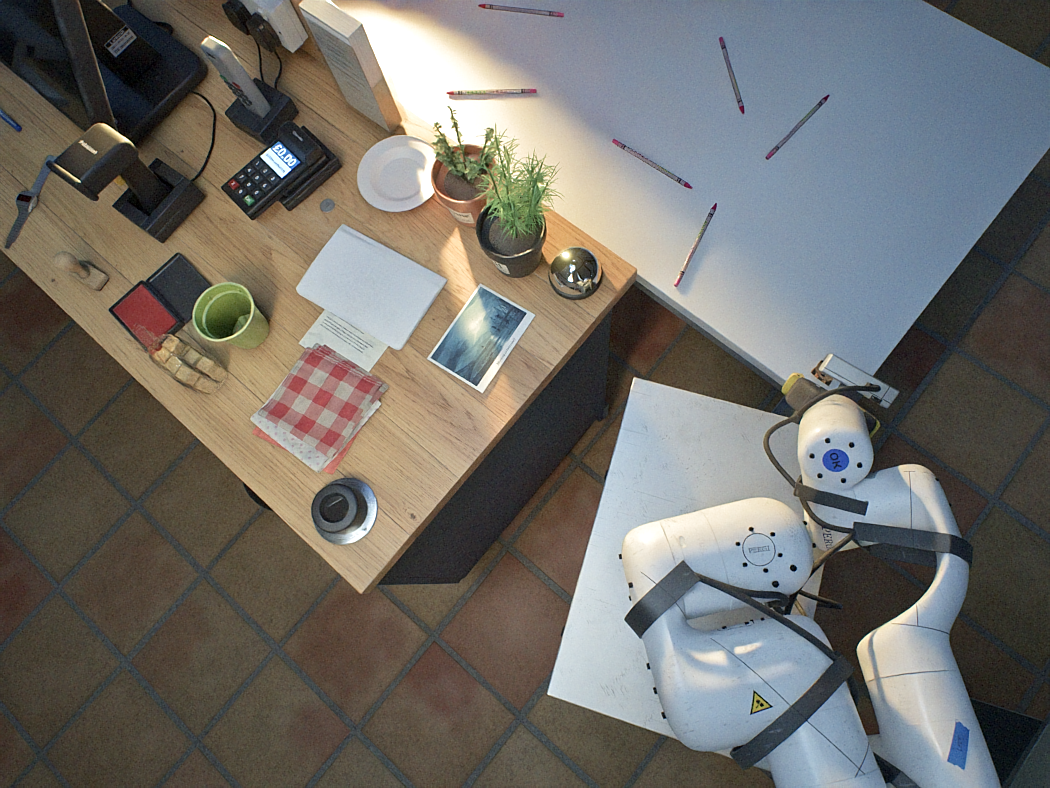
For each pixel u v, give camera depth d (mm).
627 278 1049
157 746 1777
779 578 600
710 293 1147
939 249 1134
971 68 1221
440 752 1715
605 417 1911
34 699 1836
